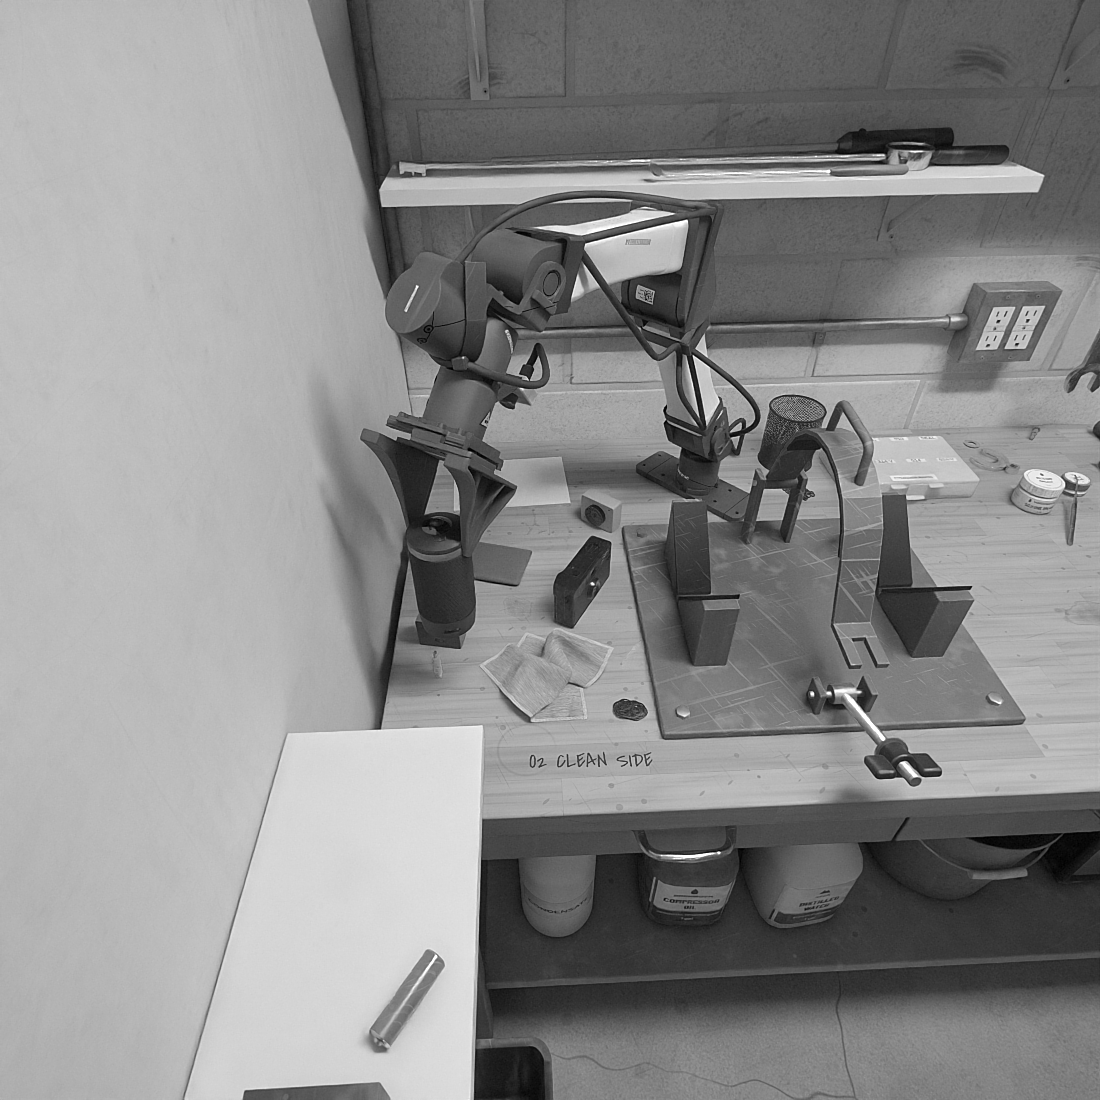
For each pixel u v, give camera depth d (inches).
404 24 32.66
